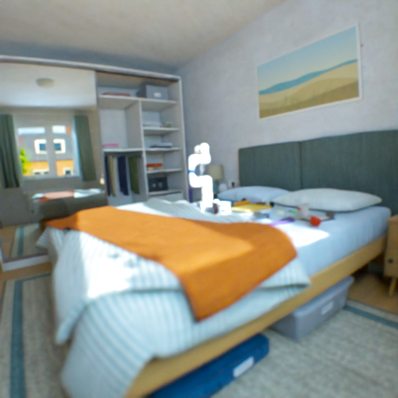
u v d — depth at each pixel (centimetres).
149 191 364.8
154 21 256.4
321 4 204.2
